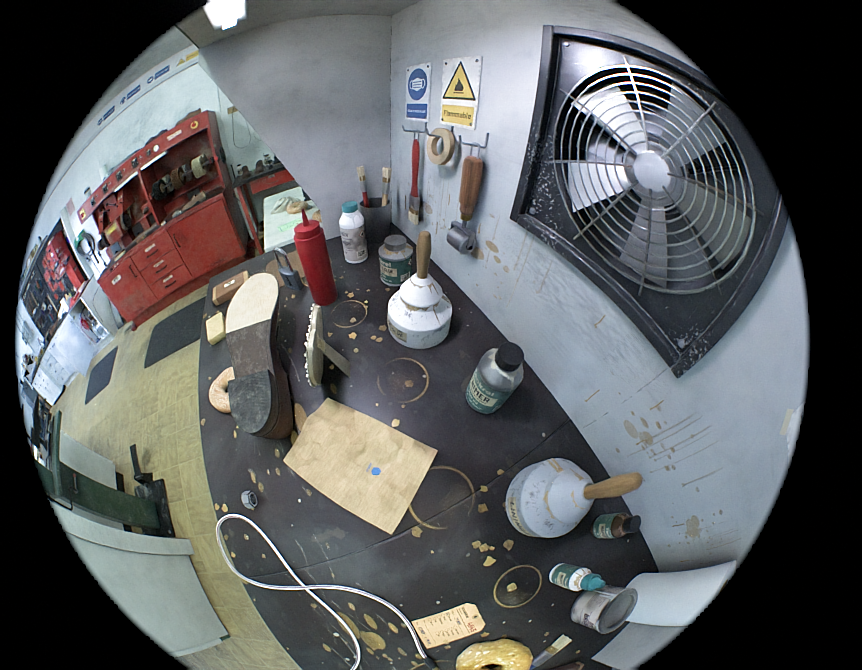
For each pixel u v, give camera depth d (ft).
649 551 0.566
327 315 1.572
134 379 4.022
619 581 0.515
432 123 1.151
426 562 0.769
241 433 1.067
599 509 0.837
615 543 0.688
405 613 0.601
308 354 0.945
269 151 5.740
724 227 0.222
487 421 1.177
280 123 1.130
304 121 1.211
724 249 0.258
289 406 1.093
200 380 1.228
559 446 1.078
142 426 3.322
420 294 1.229
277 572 0.663
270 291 1.213
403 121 1.371
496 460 1.055
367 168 1.784
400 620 0.574
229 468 0.942
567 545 0.752
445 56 0.704
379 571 0.735
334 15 0.482
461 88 0.801
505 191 1.004
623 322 0.727
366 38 0.774
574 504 0.615
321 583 0.667
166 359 4.546
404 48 0.838
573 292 0.916
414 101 1.137
